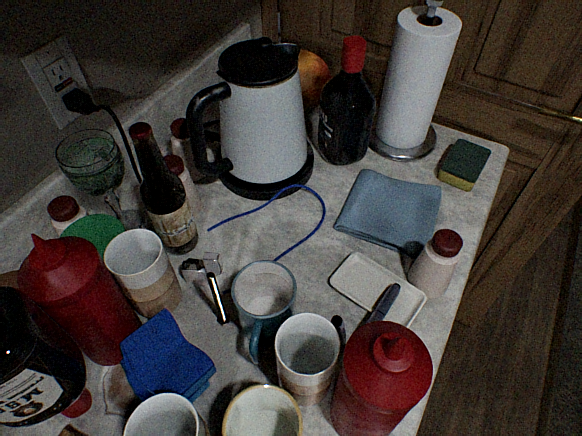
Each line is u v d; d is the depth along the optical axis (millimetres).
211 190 749
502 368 1459
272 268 553
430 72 671
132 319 537
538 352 1495
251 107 610
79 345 502
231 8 873
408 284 618
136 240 542
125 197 737
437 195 721
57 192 634
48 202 626
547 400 1392
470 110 952
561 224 1853
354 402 384
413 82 688
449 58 670
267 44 599
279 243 678
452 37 634
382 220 695
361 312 604
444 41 632
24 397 378
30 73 543
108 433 505
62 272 414
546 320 1570
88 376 547
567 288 1652
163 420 453
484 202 734
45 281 410
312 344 518
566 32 755
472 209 723
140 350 487
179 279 636
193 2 767
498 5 786
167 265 534
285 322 455
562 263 1727
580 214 1885
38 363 368
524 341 1520
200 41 826
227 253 666
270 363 558
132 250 553
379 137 814
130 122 714
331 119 704
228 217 711
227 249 671
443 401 1391
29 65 538
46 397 399
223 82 603
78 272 422
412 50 650
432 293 608
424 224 685
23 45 527
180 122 695
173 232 611
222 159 702
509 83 877
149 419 425
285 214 715
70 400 431
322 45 1036
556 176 954
